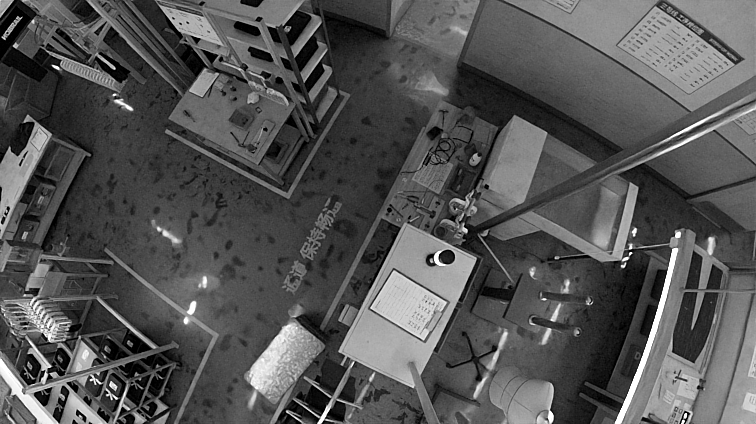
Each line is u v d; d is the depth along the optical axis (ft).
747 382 5.274
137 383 7.914
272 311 10.096
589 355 9.612
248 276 10.338
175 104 11.795
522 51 9.563
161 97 11.896
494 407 9.341
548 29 8.178
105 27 6.845
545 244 10.487
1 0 4.219
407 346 4.500
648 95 8.004
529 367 9.604
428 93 11.713
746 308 6.319
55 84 12.257
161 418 8.791
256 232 10.652
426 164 8.284
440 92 11.724
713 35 5.120
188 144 11.386
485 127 8.501
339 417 5.571
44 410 5.457
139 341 9.348
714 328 7.007
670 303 2.251
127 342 9.193
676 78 6.825
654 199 10.800
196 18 6.286
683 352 6.846
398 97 11.678
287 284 10.282
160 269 10.373
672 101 7.572
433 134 8.367
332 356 9.789
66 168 10.740
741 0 4.061
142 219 10.771
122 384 6.880
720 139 7.377
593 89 9.245
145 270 10.360
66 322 5.810
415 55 12.098
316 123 10.935
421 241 4.826
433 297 4.638
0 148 11.104
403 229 4.866
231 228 10.684
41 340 9.649
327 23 12.508
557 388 9.404
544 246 10.472
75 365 7.059
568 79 9.526
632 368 8.816
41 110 11.423
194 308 10.092
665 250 10.347
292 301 10.167
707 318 7.025
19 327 4.635
